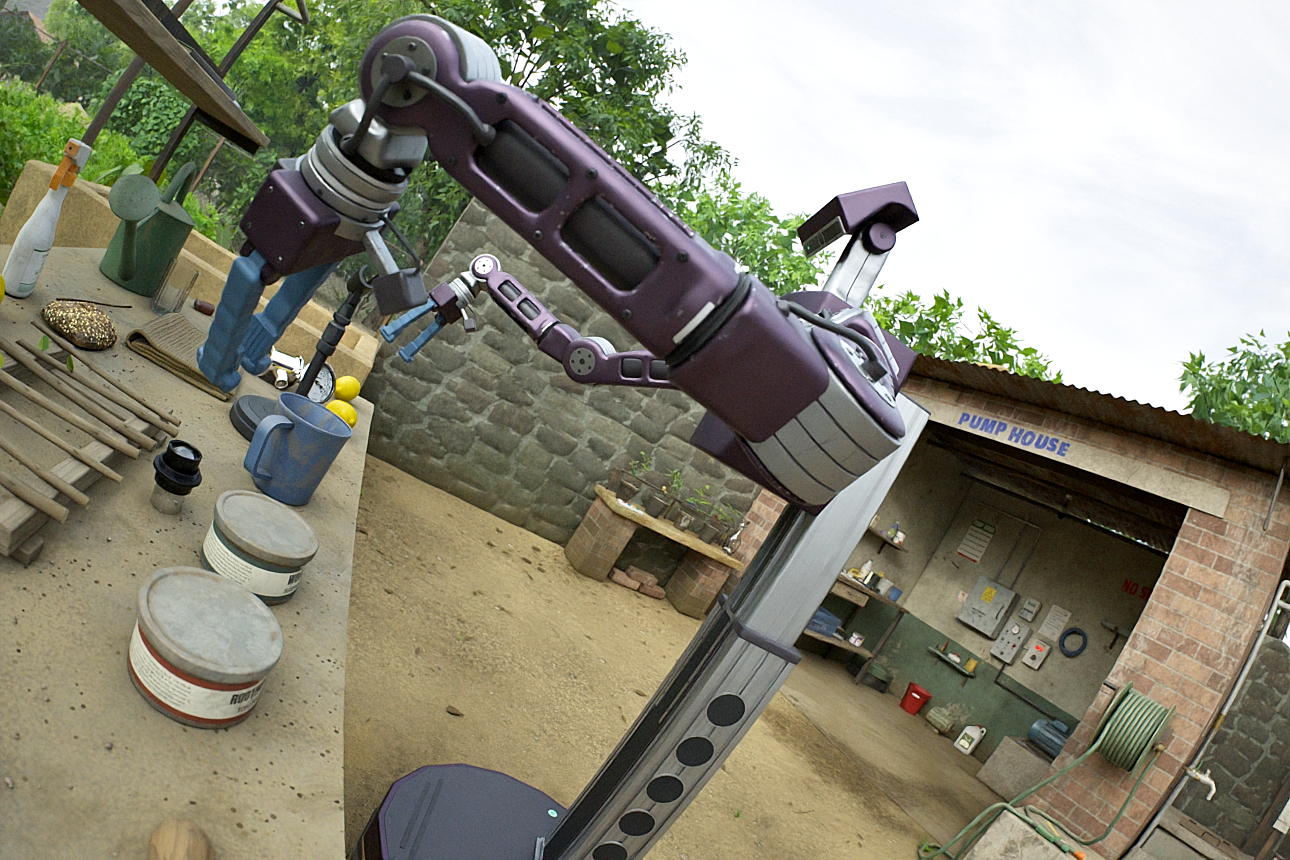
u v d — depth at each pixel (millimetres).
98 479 369
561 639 2630
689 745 805
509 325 3651
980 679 4518
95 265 784
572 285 3761
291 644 385
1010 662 4291
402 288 317
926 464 5242
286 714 313
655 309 296
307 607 445
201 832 170
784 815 1966
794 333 303
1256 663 2542
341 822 259
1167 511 2287
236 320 304
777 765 2426
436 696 1641
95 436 359
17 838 104
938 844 2191
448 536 3052
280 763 270
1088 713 2015
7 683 162
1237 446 1808
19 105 3012
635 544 4395
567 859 797
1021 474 4186
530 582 3132
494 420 3754
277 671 346
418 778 949
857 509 830
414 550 2606
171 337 724
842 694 4251
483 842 873
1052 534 4648
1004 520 5153
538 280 3670
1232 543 1786
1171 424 2121
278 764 268
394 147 286
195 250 2651
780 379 309
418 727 1442
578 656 2548
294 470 579
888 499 5112
